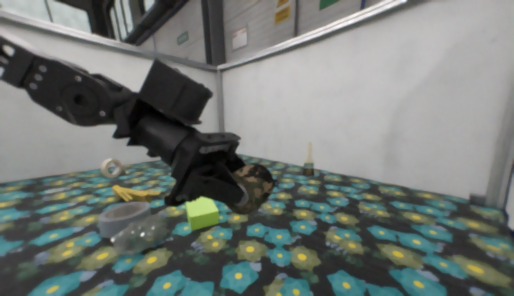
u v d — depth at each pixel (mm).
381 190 806
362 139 943
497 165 669
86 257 456
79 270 422
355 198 726
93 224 588
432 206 678
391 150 866
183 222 572
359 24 899
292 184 873
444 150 762
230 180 225
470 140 719
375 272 395
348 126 974
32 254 483
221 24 2710
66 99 238
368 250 454
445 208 667
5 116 990
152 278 386
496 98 676
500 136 658
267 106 1340
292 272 388
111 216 568
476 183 723
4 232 583
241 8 2454
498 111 675
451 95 735
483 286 386
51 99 238
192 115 258
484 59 685
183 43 3624
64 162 1118
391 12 825
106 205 707
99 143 1197
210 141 209
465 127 723
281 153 1309
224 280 372
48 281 404
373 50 875
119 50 1220
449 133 749
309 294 345
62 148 1106
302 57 1110
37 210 699
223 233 513
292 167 1168
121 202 725
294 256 429
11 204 759
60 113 240
